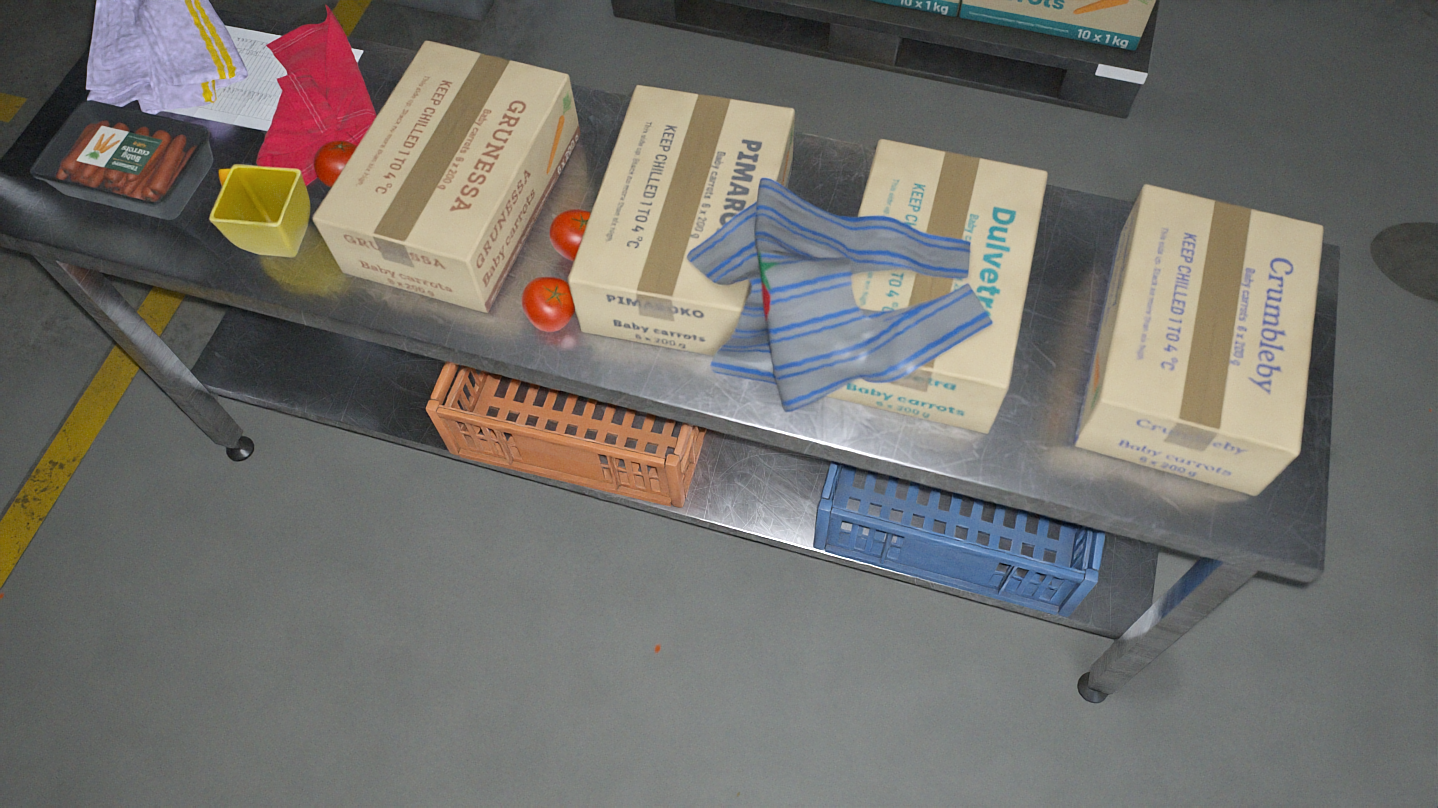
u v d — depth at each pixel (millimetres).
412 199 1277
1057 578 1684
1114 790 1761
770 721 1824
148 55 1492
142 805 1783
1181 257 1215
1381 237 2256
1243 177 2337
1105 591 1689
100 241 1396
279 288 1356
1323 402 1250
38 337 2214
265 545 1991
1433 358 2120
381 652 1893
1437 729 1794
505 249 1326
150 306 2243
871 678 1854
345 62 1515
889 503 1748
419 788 1786
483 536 1990
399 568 1965
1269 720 1807
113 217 1414
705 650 1883
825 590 1928
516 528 1996
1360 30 2530
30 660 1900
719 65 2523
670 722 1827
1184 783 1763
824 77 2498
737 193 1271
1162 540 1201
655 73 2516
